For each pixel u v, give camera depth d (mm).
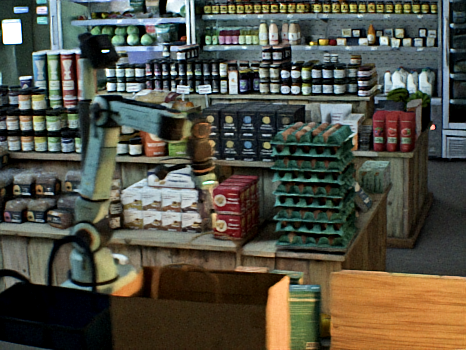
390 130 5770
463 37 8106
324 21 9101
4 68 9884
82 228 1992
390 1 8538
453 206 6844
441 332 1957
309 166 3708
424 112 6478
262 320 1550
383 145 5808
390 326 1990
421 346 1978
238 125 4185
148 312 1601
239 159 4220
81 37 2029
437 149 8475
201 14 9148
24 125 4528
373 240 4514
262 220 4222
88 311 1840
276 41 8980
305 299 2047
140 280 1749
